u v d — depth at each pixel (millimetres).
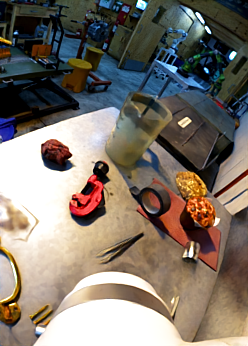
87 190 375
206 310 299
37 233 280
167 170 532
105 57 4047
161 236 379
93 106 2277
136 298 77
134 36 3169
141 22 2915
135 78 3772
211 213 370
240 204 552
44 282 238
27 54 1427
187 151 650
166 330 57
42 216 302
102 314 60
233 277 316
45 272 248
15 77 1154
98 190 362
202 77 6188
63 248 284
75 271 268
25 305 205
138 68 4153
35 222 289
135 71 4181
